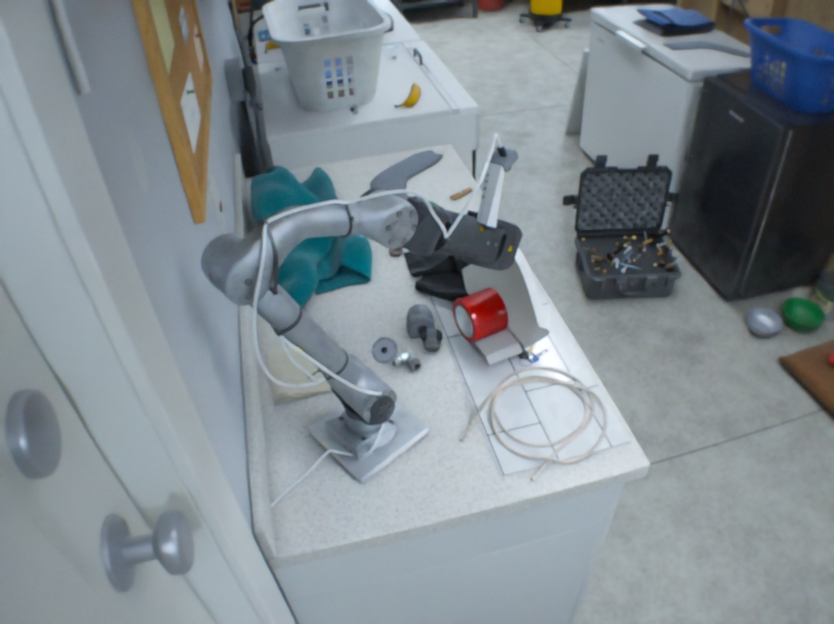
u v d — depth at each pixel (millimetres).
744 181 2331
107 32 583
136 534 558
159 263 663
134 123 650
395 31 2536
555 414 1113
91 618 408
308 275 1377
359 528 969
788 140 2115
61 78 396
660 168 2628
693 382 2319
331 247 1492
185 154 855
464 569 1115
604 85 3217
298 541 956
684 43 2685
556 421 1102
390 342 1169
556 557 1178
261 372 1232
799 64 2023
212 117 1403
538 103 4251
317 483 1035
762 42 2178
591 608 1711
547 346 1241
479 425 1109
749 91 2290
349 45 1806
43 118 355
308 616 1101
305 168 1842
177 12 1013
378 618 1171
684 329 2534
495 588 1203
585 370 1188
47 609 351
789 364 2278
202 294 892
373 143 1927
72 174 395
